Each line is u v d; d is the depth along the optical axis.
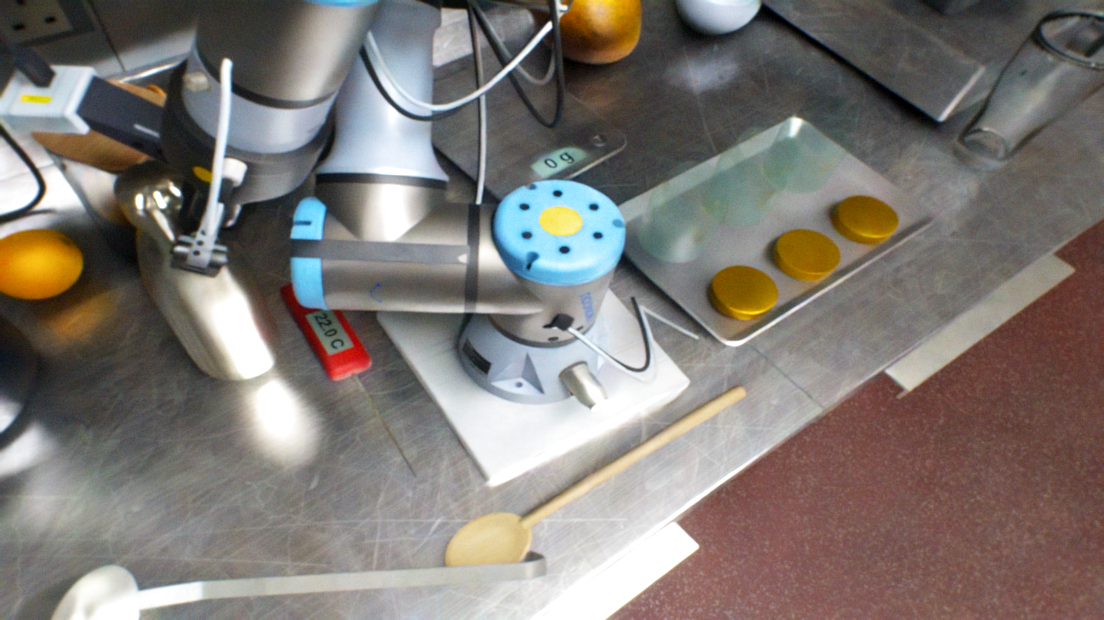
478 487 0.667
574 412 0.697
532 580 0.630
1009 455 1.731
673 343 0.763
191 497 0.642
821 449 1.696
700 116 0.940
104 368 0.696
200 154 0.394
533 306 0.576
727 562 1.545
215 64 0.346
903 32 0.920
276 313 0.741
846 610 1.518
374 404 0.688
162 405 0.682
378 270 0.546
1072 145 0.967
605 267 0.551
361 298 0.561
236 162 0.391
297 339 0.728
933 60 0.912
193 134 0.385
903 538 1.606
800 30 1.044
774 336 0.778
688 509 0.685
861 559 1.574
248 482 0.652
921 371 0.880
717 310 0.786
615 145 0.877
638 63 0.981
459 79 0.911
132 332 0.717
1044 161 0.948
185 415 0.679
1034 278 0.968
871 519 1.622
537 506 0.663
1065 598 1.575
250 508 0.641
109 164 0.613
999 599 1.559
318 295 0.555
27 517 0.623
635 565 0.735
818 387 0.751
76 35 0.694
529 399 0.687
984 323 0.924
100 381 0.689
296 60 0.332
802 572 1.549
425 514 0.651
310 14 0.307
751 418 0.727
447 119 0.875
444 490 0.663
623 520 0.663
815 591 1.532
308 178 0.833
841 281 0.824
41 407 0.672
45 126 0.411
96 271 0.748
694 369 0.749
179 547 0.620
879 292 0.820
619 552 0.649
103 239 0.768
